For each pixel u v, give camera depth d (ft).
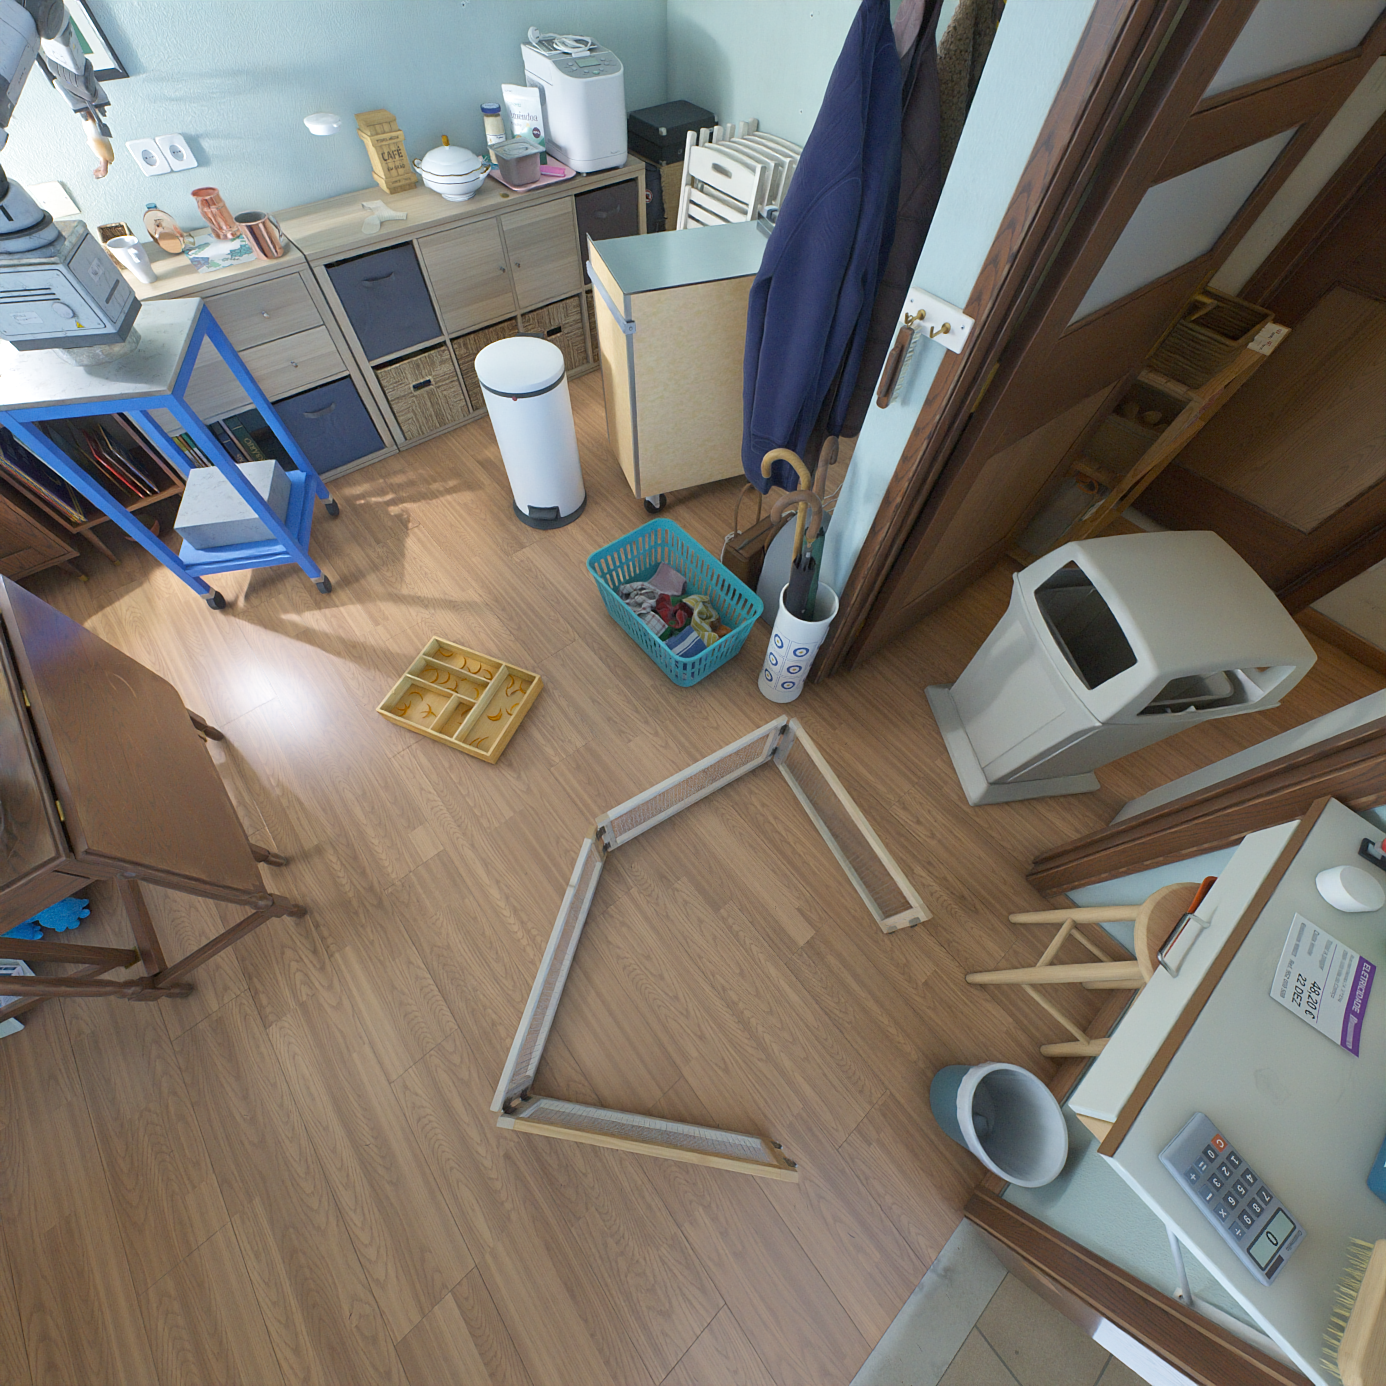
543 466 6.885
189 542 6.164
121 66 5.302
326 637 6.595
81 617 6.622
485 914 5.125
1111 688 3.969
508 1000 4.787
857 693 6.449
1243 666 3.751
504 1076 3.712
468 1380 3.685
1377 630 6.669
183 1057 4.511
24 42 3.734
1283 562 7.195
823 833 5.529
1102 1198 3.411
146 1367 3.667
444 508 7.733
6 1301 3.796
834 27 6.396
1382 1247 1.948
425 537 7.449
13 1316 3.762
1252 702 4.129
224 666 6.350
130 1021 4.621
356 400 7.449
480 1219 4.083
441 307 7.324
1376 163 4.960
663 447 6.808
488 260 7.302
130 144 5.646
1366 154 4.963
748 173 7.016
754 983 4.914
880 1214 4.170
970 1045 4.733
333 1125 4.326
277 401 7.842
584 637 6.717
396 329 7.189
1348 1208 2.092
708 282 5.398
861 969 4.998
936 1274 4.016
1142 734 4.695
